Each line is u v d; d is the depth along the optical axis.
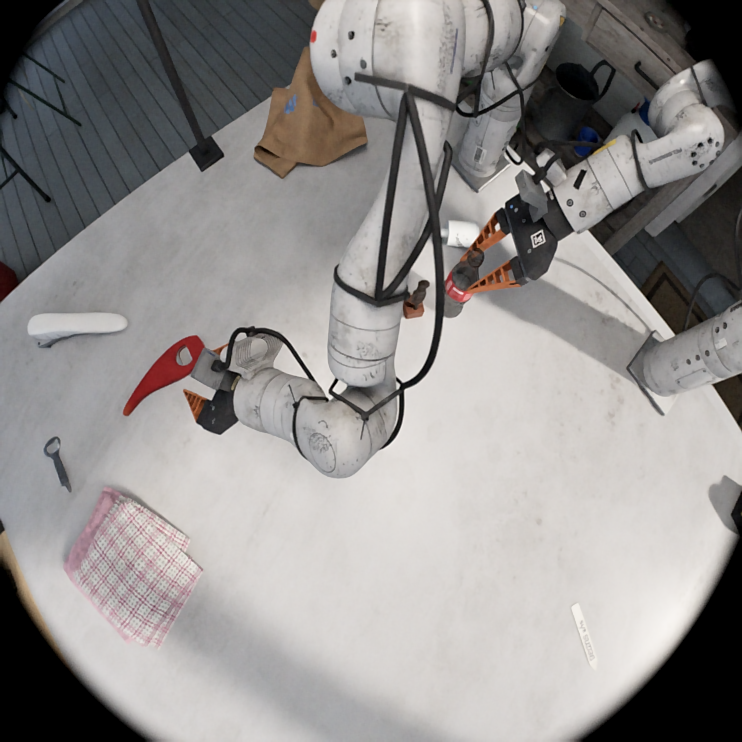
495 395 0.660
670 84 0.374
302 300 0.702
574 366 0.680
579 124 1.489
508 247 0.748
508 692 0.521
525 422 0.648
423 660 0.536
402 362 0.673
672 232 1.632
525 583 0.571
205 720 0.495
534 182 0.453
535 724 0.504
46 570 0.544
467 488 0.614
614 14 0.827
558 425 0.648
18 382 0.637
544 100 1.379
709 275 0.550
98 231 0.734
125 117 1.737
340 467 0.353
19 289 0.692
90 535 0.540
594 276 0.736
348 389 0.403
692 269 1.578
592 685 0.520
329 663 0.531
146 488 0.596
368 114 0.290
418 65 0.231
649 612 0.553
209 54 1.871
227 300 0.697
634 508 0.607
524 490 0.614
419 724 0.507
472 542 0.589
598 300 0.721
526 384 0.668
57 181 1.621
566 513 0.604
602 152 0.430
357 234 0.307
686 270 1.574
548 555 0.584
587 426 0.648
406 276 0.321
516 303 0.713
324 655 0.535
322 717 0.507
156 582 0.524
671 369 0.599
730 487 0.615
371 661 0.534
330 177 0.784
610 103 1.465
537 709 0.512
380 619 0.553
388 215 0.262
